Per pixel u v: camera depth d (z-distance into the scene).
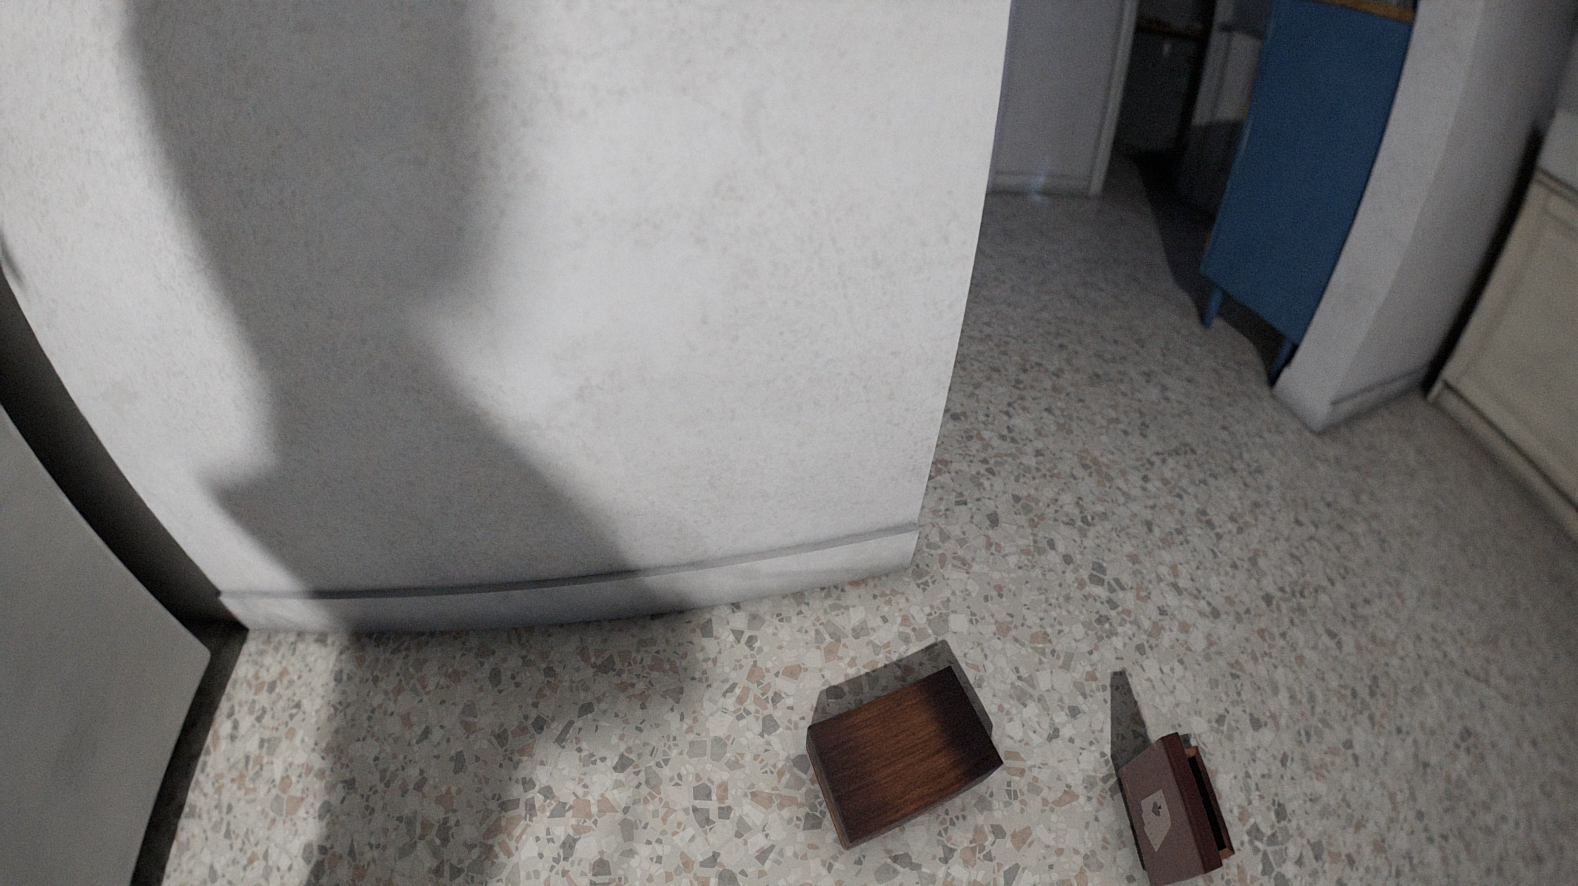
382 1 0.196
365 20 0.198
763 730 0.446
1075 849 0.335
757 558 0.522
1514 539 0.438
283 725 0.371
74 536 0.214
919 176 0.329
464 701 0.442
